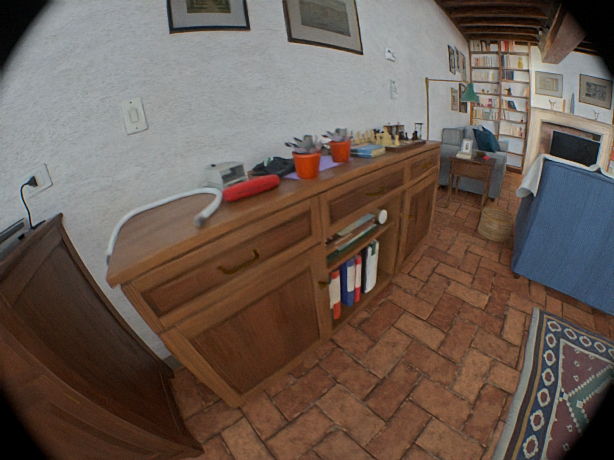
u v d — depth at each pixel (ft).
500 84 7.865
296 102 2.908
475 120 10.344
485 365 2.166
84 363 0.980
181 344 1.408
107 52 1.196
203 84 2.028
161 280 1.199
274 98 2.671
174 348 1.374
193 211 1.678
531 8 2.753
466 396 1.905
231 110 2.369
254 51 2.224
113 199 1.798
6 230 0.650
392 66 4.058
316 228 1.993
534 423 1.133
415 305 3.516
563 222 2.127
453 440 1.485
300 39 2.472
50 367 0.605
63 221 1.442
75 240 1.580
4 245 0.596
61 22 0.682
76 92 1.154
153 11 1.278
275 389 2.579
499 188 6.030
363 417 2.073
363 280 3.450
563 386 1.257
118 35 1.182
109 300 1.985
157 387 1.967
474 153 6.179
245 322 1.793
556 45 3.043
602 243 1.515
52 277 1.043
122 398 1.178
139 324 2.326
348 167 2.207
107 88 1.367
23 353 0.463
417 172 3.183
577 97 4.632
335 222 2.180
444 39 5.674
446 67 6.264
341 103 3.463
